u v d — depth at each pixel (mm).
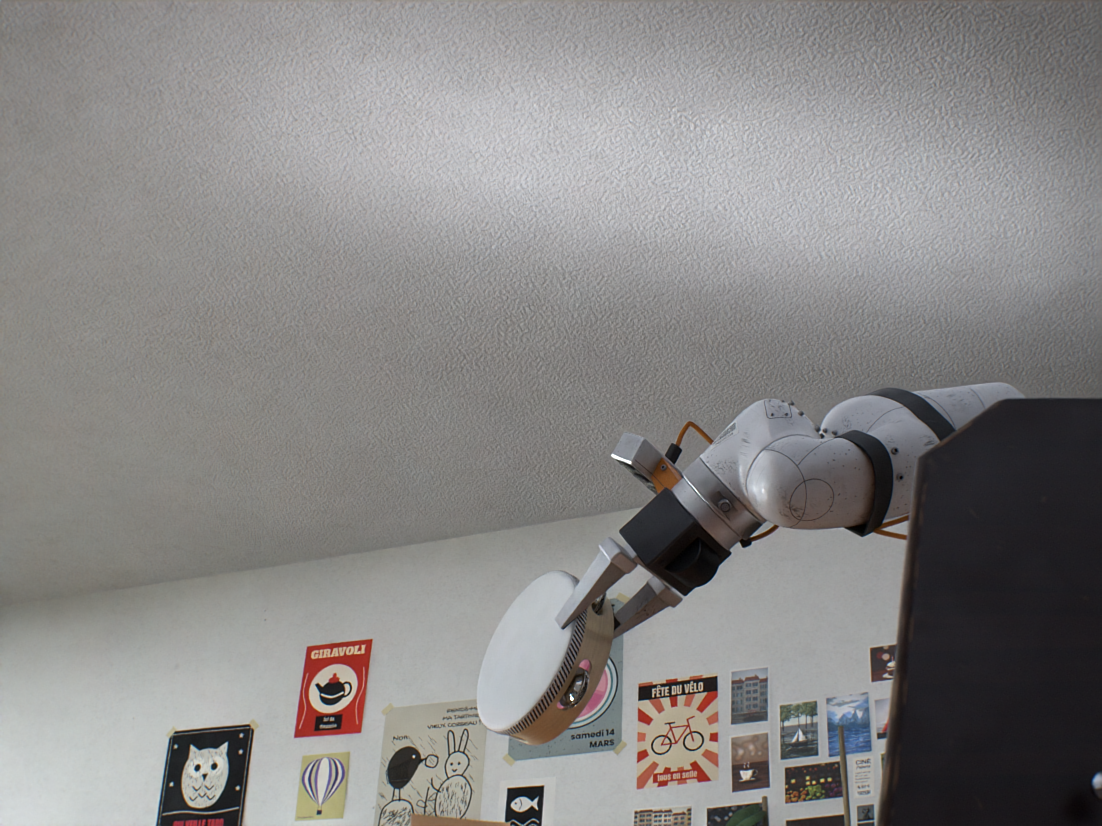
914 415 1165
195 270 2989
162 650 4056
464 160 2696
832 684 3237
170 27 2423
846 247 2855
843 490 1104
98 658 4135
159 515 3868
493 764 3447
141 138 2659
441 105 2578
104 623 4207
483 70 2503
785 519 1107
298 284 3020
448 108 2584
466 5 2378
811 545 3467
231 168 2727
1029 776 417
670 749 3295
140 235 2898
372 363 3246
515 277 2978
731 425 1169
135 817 3748
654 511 1164
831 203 2751
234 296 3060
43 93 2555
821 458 1097
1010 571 448
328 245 2912
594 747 3373
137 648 4098
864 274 2921
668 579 1167
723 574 3514
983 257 2856
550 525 3795
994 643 438
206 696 3898
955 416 1181
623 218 2816
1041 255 2839
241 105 2585
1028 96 2479
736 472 1139
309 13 2397
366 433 3484
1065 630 437
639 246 2883
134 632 4138
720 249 2880
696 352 3166
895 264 2890
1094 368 3146
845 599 3348
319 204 2810
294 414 3428
